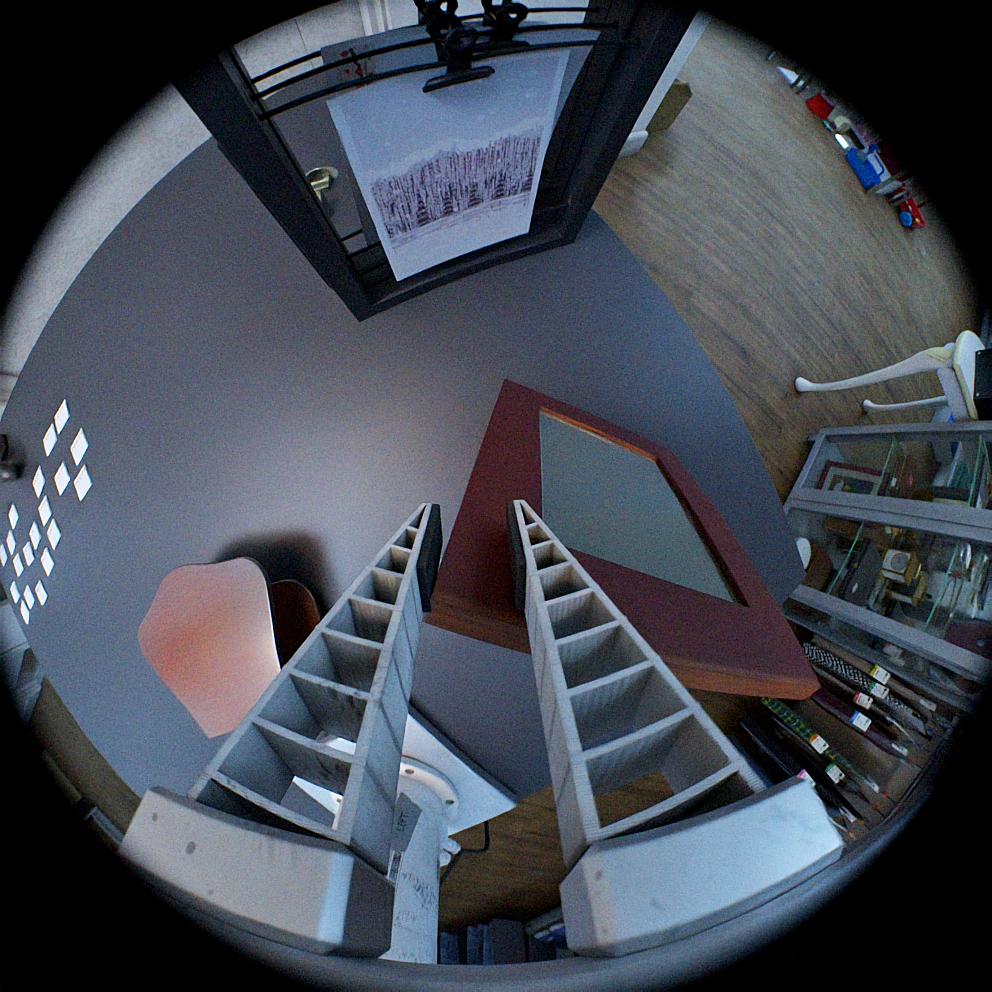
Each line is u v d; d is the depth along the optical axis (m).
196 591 0.207
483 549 0.098
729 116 0.954
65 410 0.226
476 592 0.084
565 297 0.264
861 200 1.040
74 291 0.213
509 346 0.265
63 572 0.242
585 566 0.107
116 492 0.245
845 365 1.094
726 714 1.178
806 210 1.023
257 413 0.254
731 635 0.102
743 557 0.158
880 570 0.715
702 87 0.929
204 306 0.240
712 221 1.002
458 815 0.281
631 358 0.272
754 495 0.291
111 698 0.259
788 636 0.113
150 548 0.253
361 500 0.267
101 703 0.258
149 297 0.231
